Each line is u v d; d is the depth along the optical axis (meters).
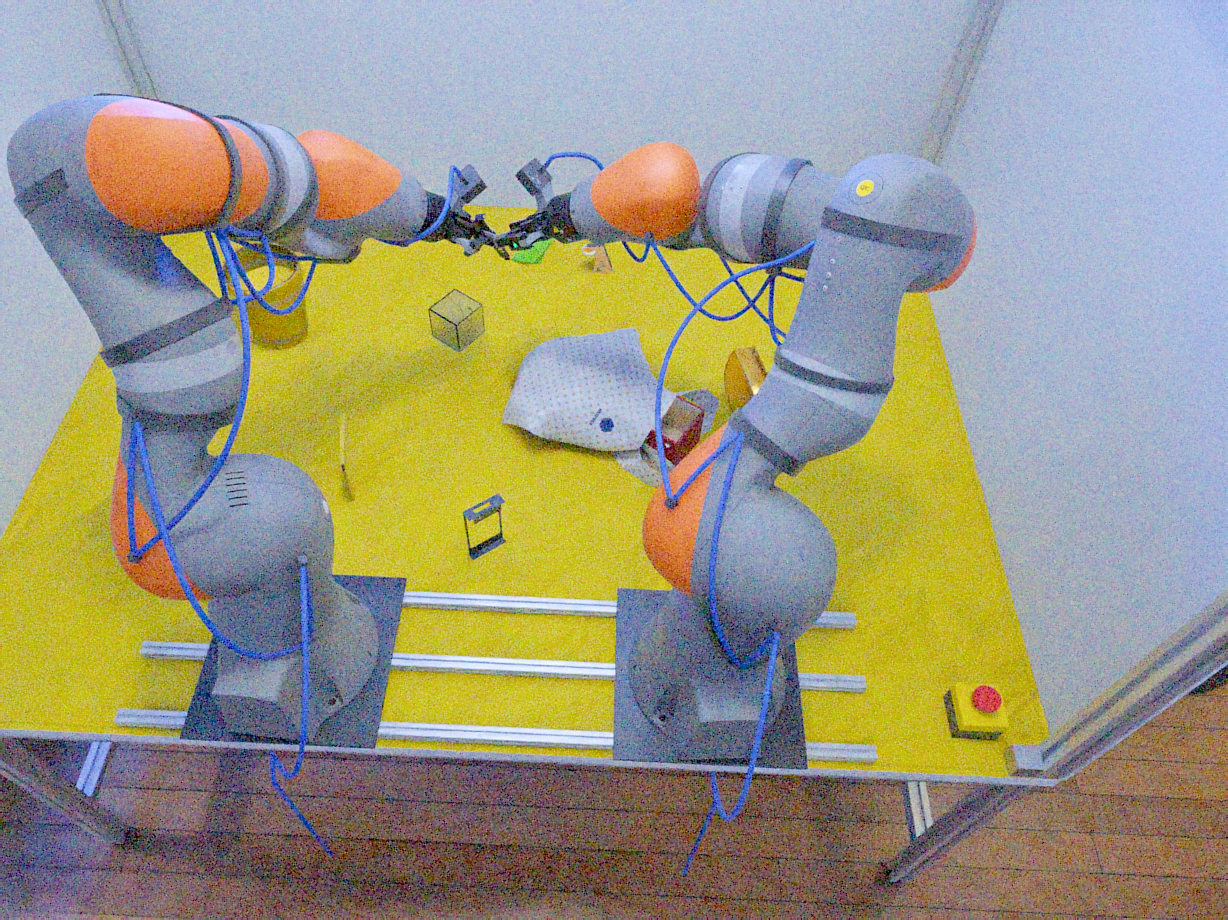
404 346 1.822
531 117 1.920
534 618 1.459
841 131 1.918
